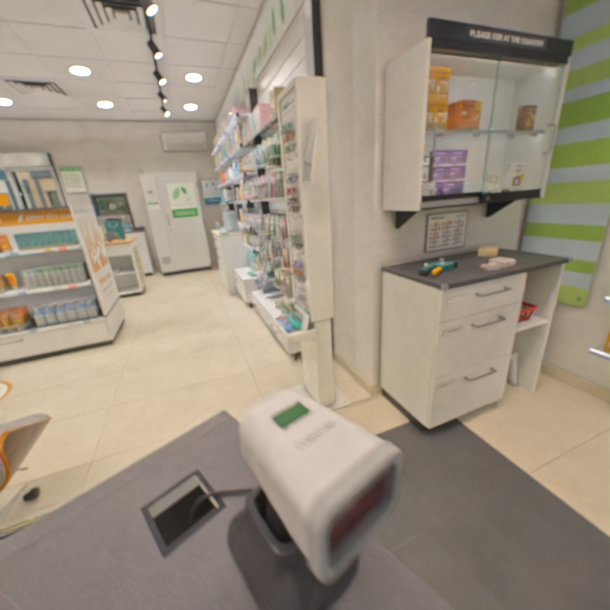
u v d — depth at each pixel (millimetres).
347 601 236
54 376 2487
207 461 375
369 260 1689
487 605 947
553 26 1636
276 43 2323
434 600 233
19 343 2666
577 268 1759
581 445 1485
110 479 360
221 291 4531
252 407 219
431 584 1007
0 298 2812
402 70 1269
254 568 244
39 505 1385
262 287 3141
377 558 263
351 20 1444
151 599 246
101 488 349
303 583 228
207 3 2388
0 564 280
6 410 2092
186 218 5575
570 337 1878
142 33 2714
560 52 1377
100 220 5562
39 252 2580
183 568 266
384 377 1867
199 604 241
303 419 195
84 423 1904
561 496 1254
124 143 5420
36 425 1022
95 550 285
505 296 1466
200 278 5428
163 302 4213
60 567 274
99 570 269
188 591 250
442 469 1414
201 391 2141
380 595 238
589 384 1823
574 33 1577
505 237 1989
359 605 233
